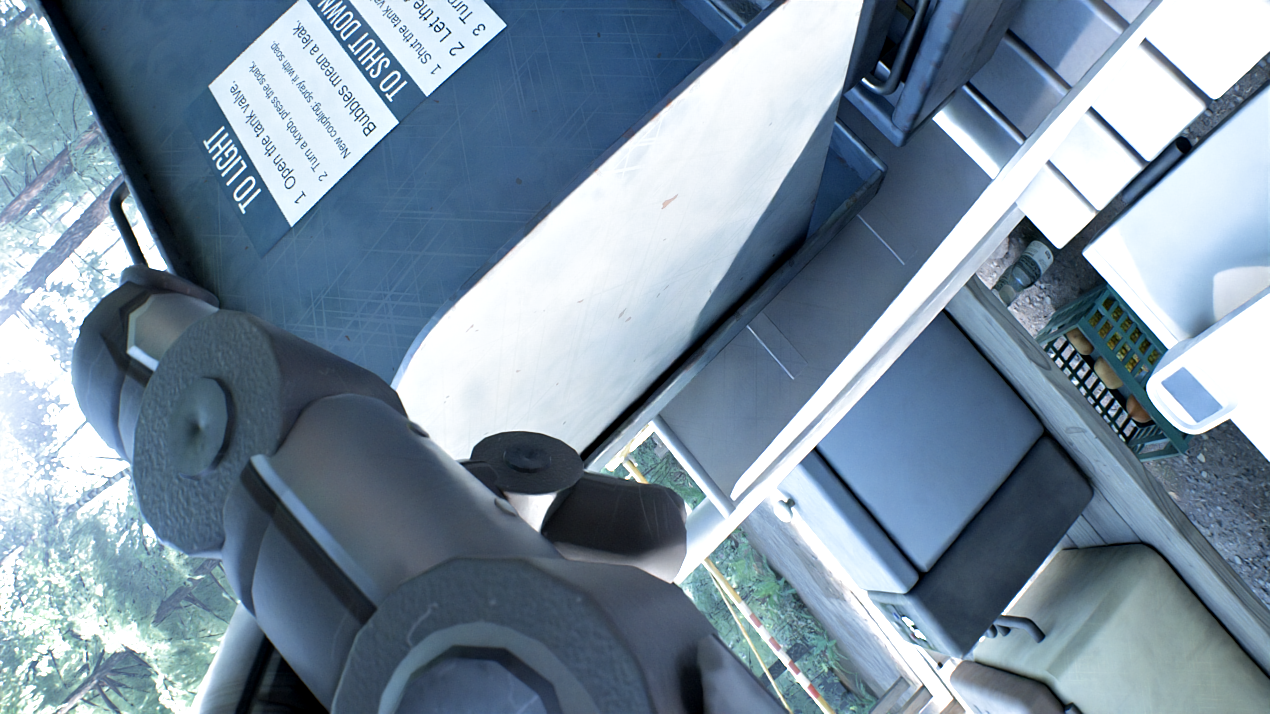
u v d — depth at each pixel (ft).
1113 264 1.219
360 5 1.375
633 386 0.994
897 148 1.362
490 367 0.599
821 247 1.149
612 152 0.498
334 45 1.357
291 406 0.168
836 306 1.283
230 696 0.169
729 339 1.127
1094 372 5.518
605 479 0.314
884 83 1.022
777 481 1.263
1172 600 3.873
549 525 0.297
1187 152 0.972
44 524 43.664
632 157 0.520
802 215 1.008
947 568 4.095
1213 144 0.897
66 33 1.429
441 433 0.619
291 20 1.388
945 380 4.396
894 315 0.780
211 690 0.174
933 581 4.083
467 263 1.213
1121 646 3.822
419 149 1.277
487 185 1.244
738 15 1.031
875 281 1.292
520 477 0.300
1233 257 0.978
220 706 0.166
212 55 1.396
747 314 1.093
